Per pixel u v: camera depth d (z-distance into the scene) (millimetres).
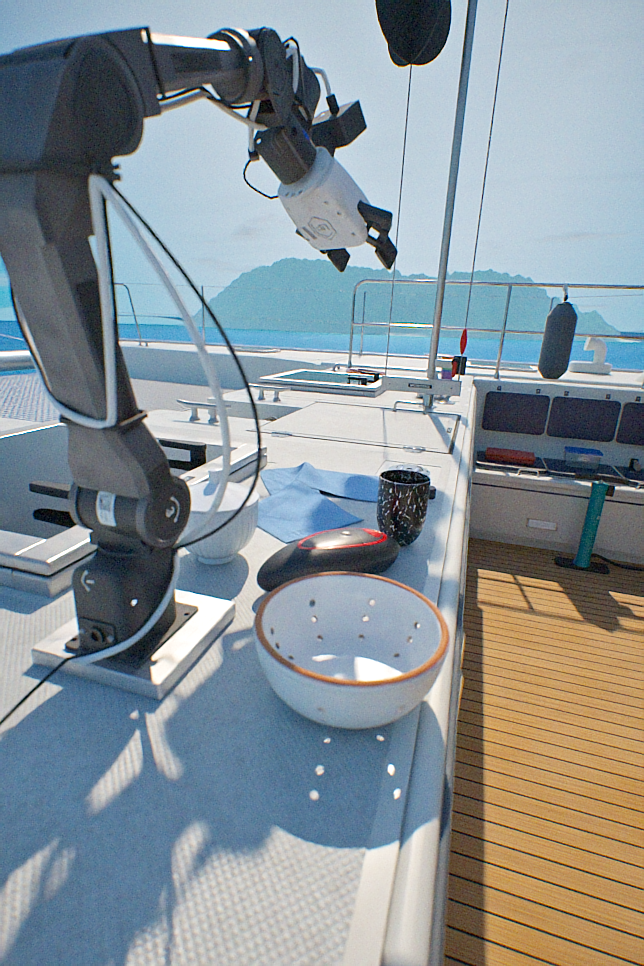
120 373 339
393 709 344
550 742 1561
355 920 257
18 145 280
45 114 273
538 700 1737
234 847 288
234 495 595
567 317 2943
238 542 595
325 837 297
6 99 281
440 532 755
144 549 409
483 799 1359
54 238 295
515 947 1035
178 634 453
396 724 385
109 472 383
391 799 324
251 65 441
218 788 324
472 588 2473
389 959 244
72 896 260
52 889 263
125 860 279
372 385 2221
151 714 382
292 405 1845
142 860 279
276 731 371
